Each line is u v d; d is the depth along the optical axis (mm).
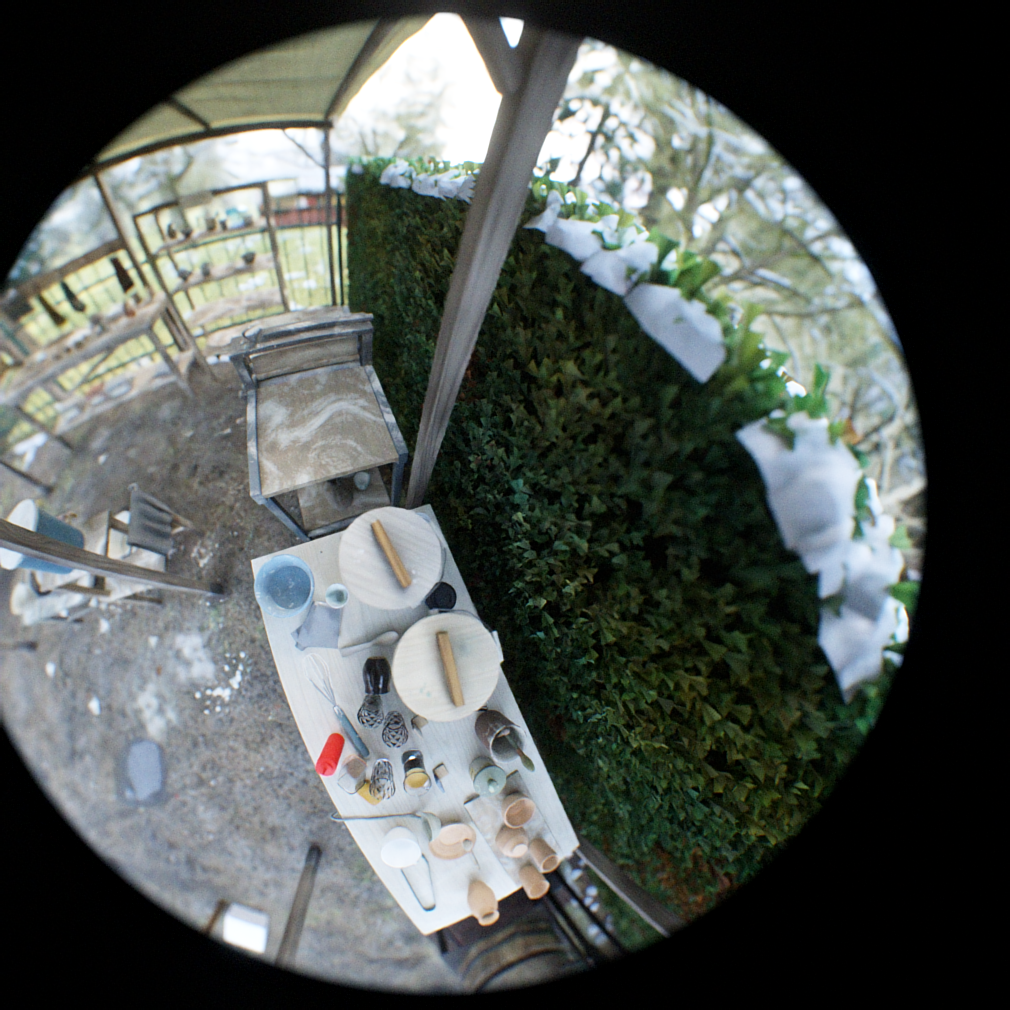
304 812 847
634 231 273
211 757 850
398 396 1575
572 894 565
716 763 279
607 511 557
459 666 543
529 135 144
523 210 354
